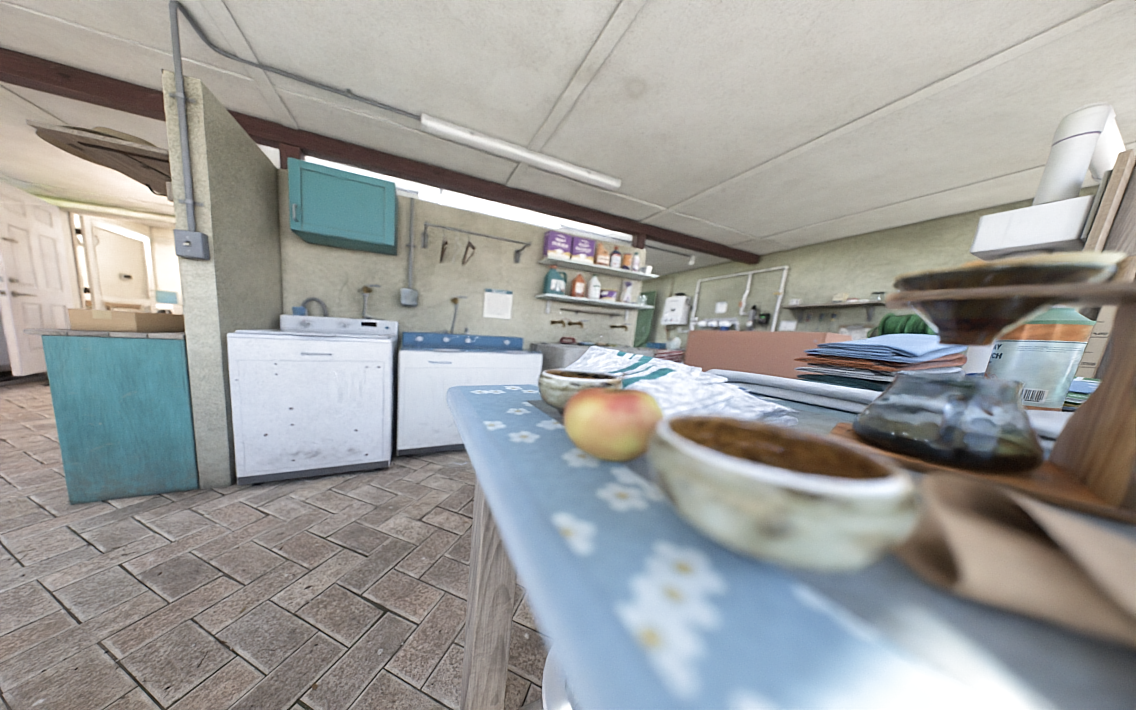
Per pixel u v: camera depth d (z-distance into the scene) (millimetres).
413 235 1887
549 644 87
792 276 3033
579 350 1856
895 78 1102
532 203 2168
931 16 894
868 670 67
